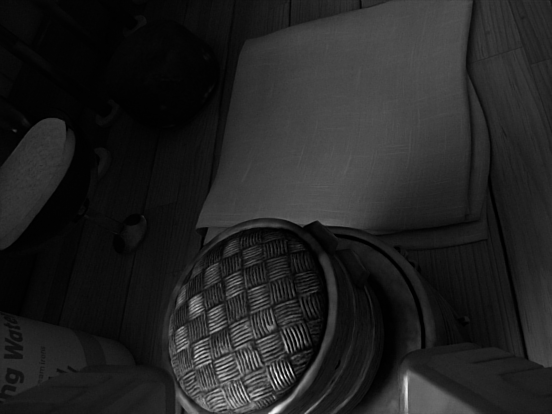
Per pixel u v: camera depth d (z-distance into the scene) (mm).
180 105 393
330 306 134
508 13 322
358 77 347
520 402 65
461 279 250
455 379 78
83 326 352
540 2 315
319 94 356
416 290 175
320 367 127
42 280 399
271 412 126
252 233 154
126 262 365
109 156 438
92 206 418
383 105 324
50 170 287
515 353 223
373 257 189
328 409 143
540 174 259
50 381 76
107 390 74
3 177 322
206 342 136
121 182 416
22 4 476
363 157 311
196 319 142
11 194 305
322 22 379
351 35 370
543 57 294
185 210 364
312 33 380
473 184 271
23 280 400
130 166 421
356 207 293
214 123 399
